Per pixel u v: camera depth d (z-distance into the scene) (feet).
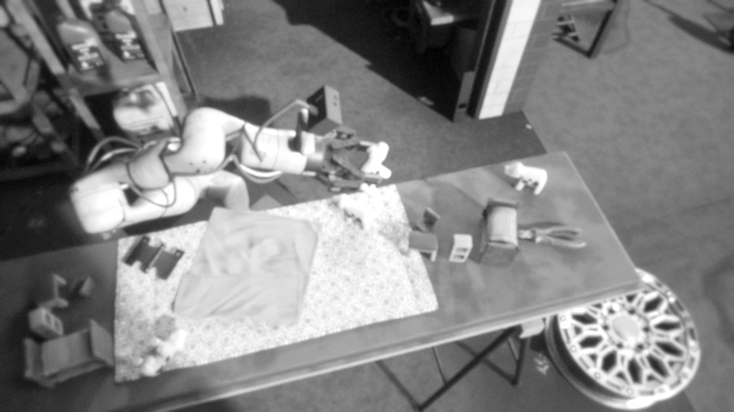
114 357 3.105
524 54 6.760
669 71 8.383
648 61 8.516
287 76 8.127
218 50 8.465
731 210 6.796
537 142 7.424
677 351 5.274
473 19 6.751
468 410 5.291
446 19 6.474
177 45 6.746
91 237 6.388
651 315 5.462
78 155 6.597
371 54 8.466
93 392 2.994
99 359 2.905
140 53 5.594
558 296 3.402
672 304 5.508
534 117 7.710
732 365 5.590
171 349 3.035
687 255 6.388
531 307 3.359
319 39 8.666
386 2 9.303
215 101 7.785
